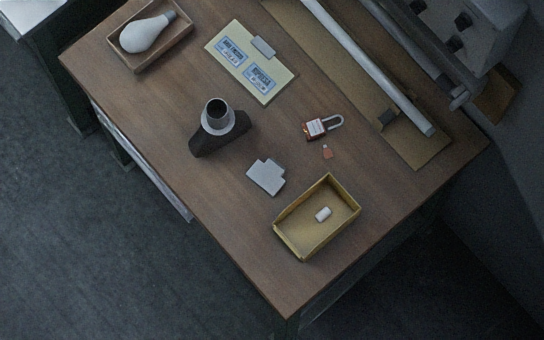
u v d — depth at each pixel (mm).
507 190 3011
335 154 2826
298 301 2747
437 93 2861
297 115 2848
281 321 3066
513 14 2215
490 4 2219
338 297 3437
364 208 2797
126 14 2904
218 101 2662
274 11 2898
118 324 3596
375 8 2619
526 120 2603
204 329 3593
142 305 3609
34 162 3708
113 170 3703
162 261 3639
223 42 2882
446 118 2847
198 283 3625
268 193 2796
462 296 3618
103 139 3725
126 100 2855
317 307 3428
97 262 3638
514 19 2213
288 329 3132
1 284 3622
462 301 3615
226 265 3637
